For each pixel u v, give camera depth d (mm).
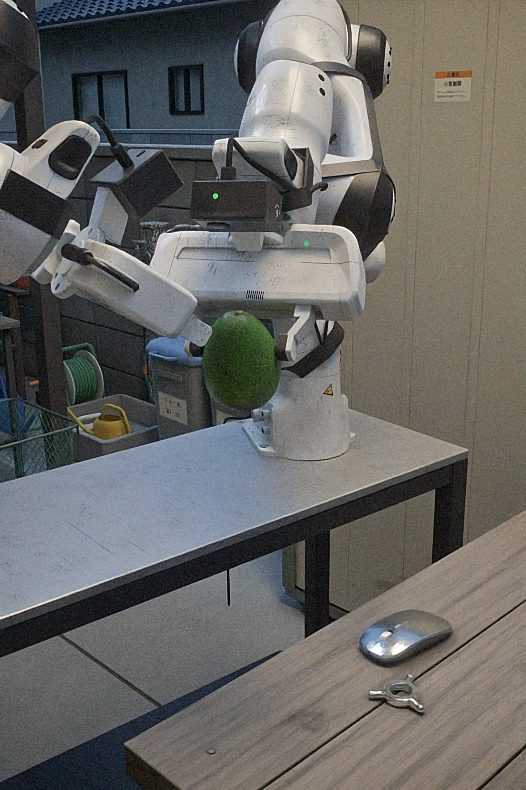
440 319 1993
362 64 1198
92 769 1497
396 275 2053
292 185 784
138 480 1433
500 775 769
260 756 796
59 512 1319
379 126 1996
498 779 765
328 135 862
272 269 784
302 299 765
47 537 1241
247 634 2463
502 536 1207
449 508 1561
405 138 1954
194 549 1206
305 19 1064
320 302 761
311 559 1903
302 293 766
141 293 616
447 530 1575
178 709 1648
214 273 797
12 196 610
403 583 1089
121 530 1260
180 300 629
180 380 3232
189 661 2343
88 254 601
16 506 1341
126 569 1151
